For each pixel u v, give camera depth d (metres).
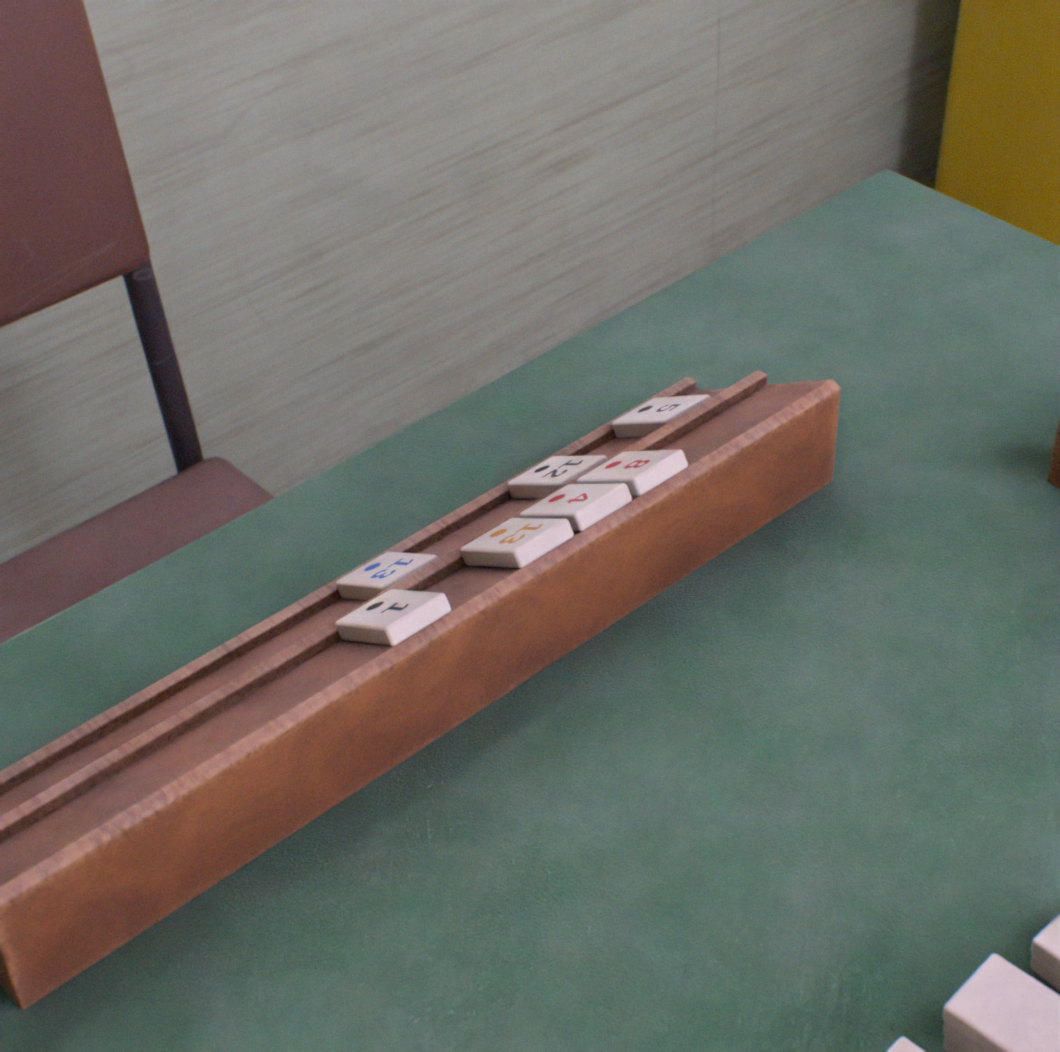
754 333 0.898
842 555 0.771
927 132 2.163
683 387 0.847
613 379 0.872
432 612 0.668
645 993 0.606
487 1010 0.603
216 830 0.632
